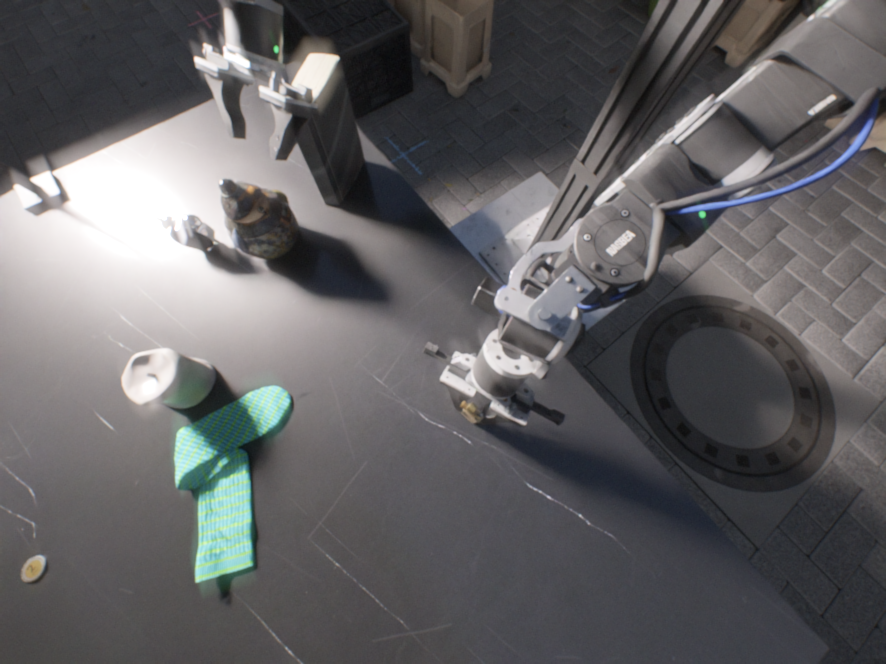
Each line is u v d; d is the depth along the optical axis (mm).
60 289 518
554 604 388
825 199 1501
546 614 385
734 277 1374
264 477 431
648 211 245
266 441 446
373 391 467
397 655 373
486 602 388
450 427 452
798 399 1215
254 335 494
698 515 418
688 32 356
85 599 390
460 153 1591
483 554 404
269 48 357
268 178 589
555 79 1754
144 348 488
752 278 1373
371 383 471
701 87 1731
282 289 519
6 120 1649
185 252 540
